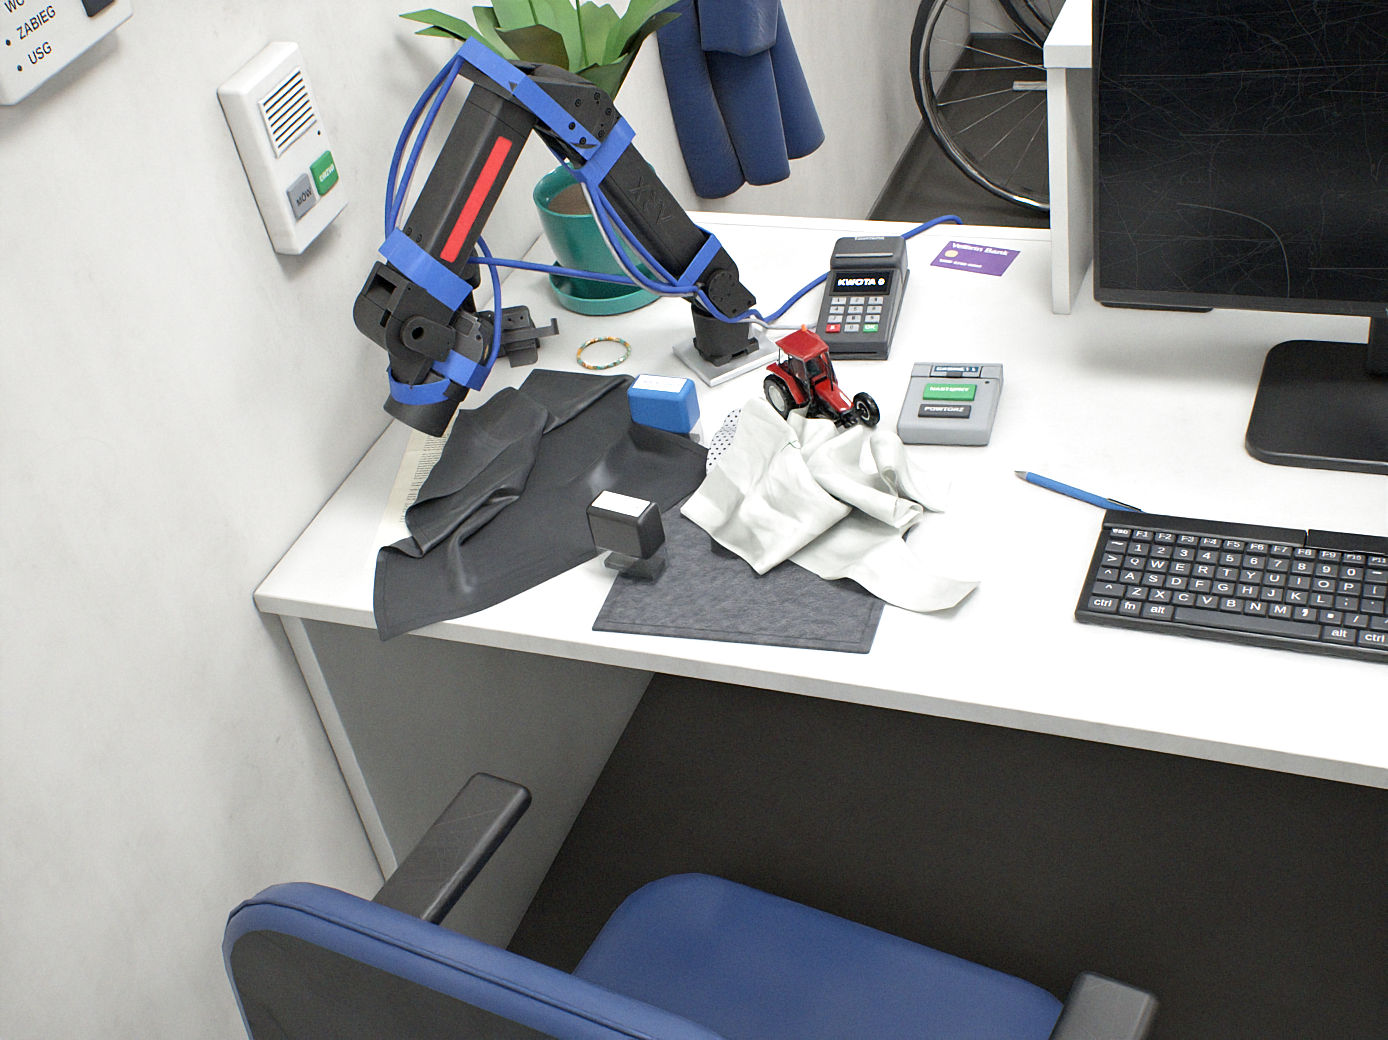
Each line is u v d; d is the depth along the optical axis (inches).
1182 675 58.97
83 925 63.36
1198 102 61.97
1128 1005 52.84
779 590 64.84
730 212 110.88
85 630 61.48
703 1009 64.11
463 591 67.36
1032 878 89.95
